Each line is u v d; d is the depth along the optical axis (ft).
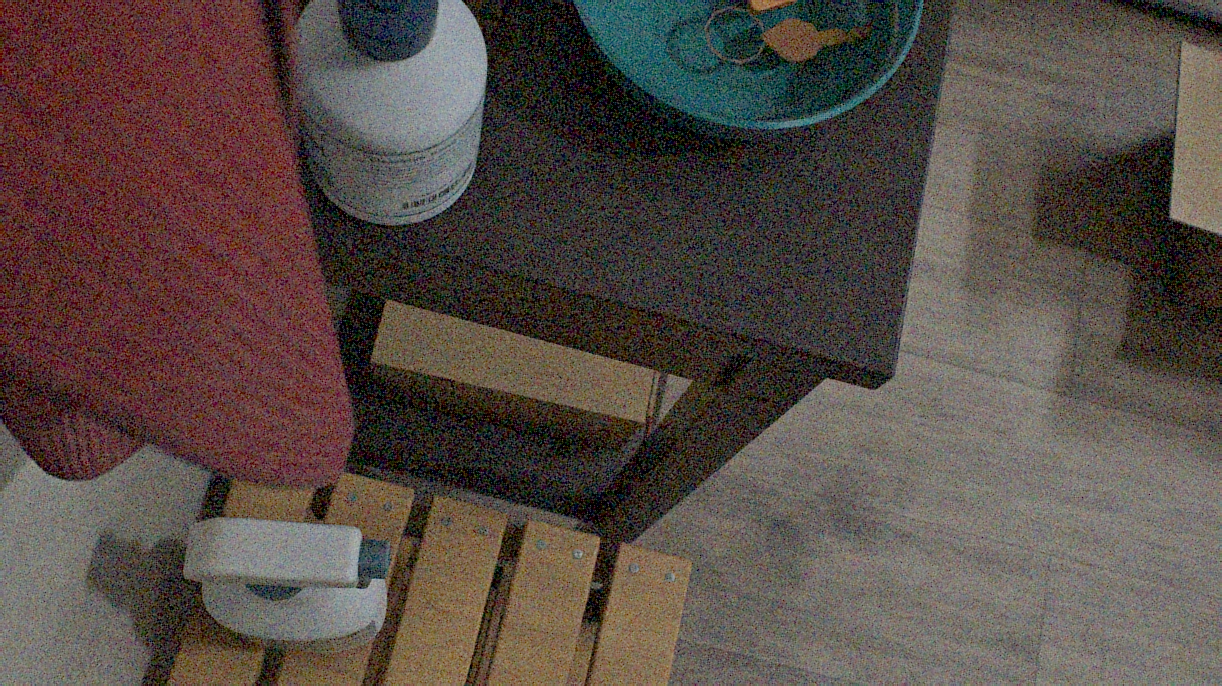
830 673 4.168
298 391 0.779
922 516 4.362
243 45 0.494
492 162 1.650
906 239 1.702
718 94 1.689
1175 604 4.401
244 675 2.489
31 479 1.593
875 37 1.698
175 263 0.529
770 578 4.229
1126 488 4.496
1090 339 4.640
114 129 0.433
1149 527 4.467
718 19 1.734
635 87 1.561
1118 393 4.595
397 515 2.616
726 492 4.290
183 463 2.379
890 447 4.416
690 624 4.149
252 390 0.709
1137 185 4.849
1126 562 4.419
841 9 1.739
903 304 1.675
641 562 2.659
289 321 0.691
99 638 2.113
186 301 0.562
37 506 1.641
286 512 2.587
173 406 0.650
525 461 3.420
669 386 4.366
